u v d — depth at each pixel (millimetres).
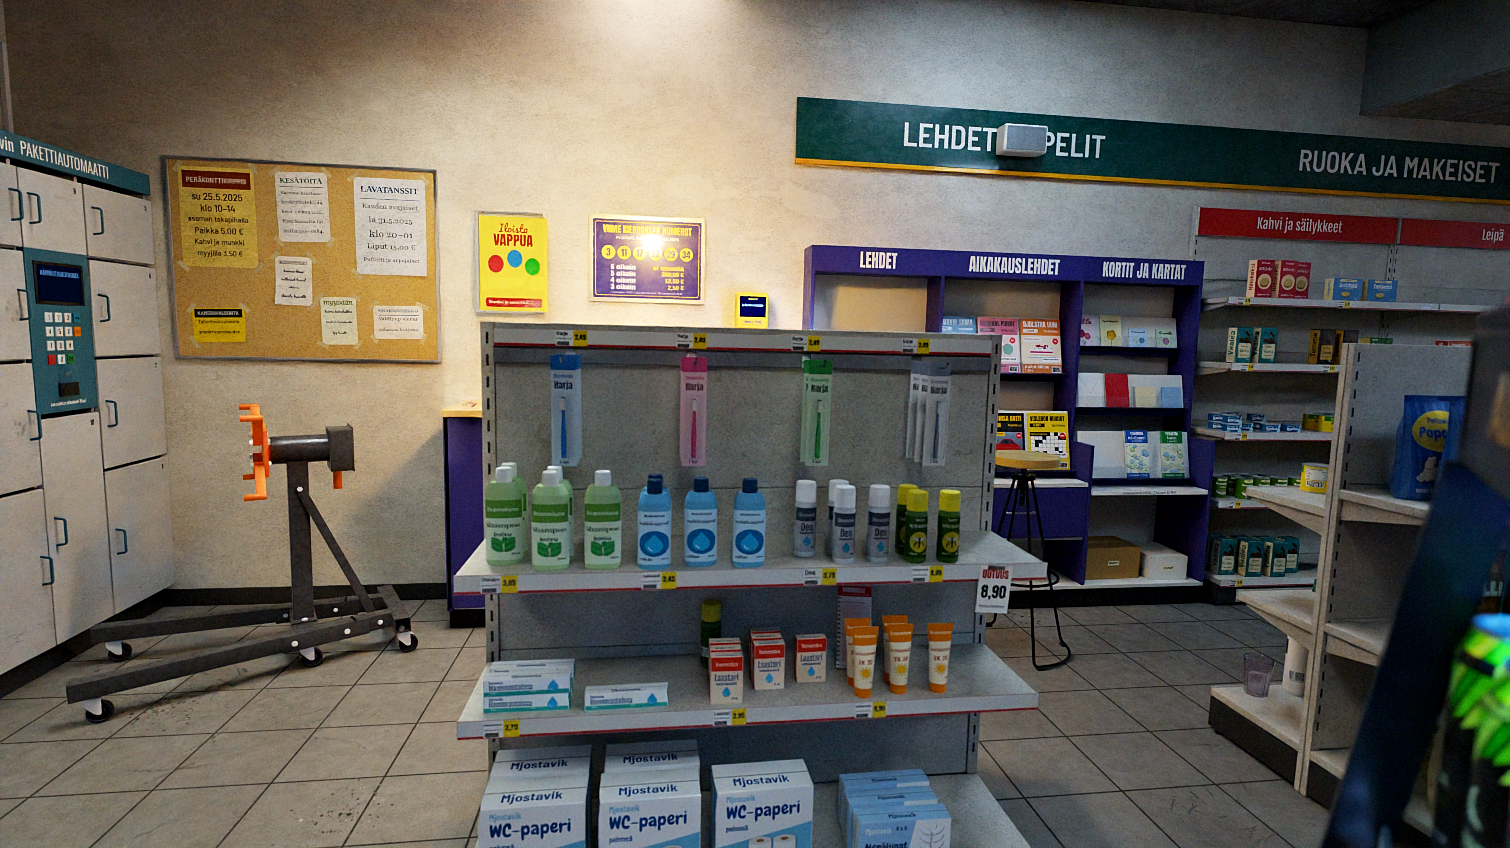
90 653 2913
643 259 3531
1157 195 3884
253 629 3178
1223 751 2405
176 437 3340
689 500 1559
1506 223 4170
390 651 2995
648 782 1593
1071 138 3764
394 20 3277
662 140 3497
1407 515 1897
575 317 3531
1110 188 3843
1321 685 2136
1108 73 3772
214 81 3204
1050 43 3712
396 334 3414
